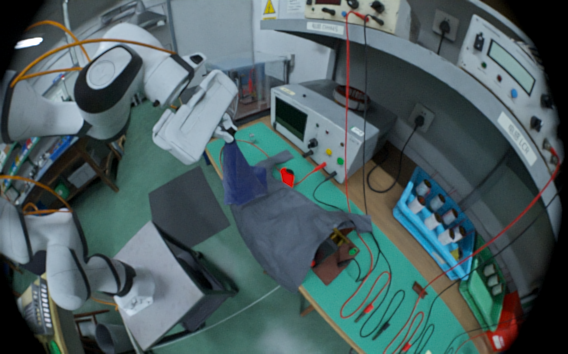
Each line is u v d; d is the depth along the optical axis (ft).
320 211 1.101
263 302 2.724
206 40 2.821
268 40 3.088
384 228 1.217
